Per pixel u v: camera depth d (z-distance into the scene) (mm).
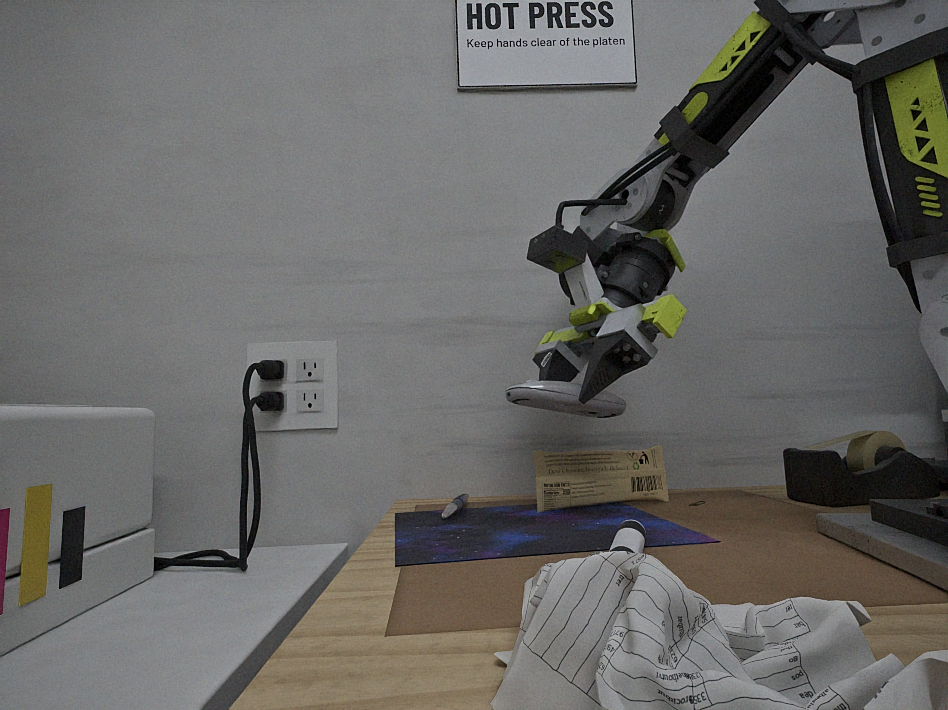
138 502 571
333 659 256
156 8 787
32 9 782
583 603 198
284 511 721
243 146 771
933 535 369
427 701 216
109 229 753
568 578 200
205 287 749
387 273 758
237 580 569
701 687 163
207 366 738
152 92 775
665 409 749
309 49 788
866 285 775
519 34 793
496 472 734
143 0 788
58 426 465
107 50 779
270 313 748
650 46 803
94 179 760
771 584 340
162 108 773
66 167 760
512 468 735
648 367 755
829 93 803
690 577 357
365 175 771
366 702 217
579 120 789
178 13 788
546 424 743
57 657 402
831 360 763
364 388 741
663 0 811
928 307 389
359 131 778
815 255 778
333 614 313
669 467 741
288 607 483
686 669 180
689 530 484
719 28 809
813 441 751
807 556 398
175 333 741
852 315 770
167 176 763
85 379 732
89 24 782
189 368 737
